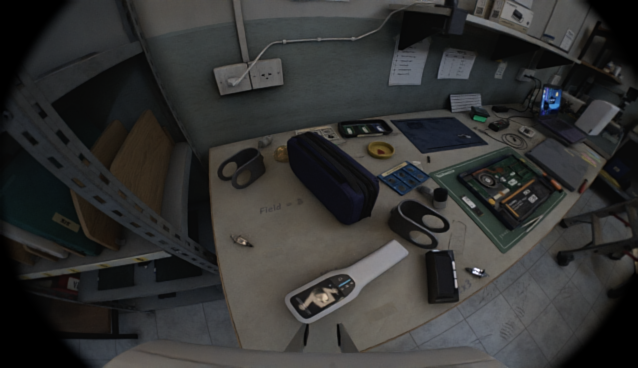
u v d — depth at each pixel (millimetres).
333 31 480
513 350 601
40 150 109
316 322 290
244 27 401
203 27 364
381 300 319
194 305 836
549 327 641
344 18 455
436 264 329
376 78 654
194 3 311
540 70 895
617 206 741
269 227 432
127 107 428
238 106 573
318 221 446
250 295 322
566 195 487
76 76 144
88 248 262
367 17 468
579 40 757
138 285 517
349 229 432
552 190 483
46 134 106
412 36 488
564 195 485
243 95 552
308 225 439
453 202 482
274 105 615
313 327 283
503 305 804
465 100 860
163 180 437
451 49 628
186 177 476
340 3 417
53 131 115
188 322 762
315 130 696
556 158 599
